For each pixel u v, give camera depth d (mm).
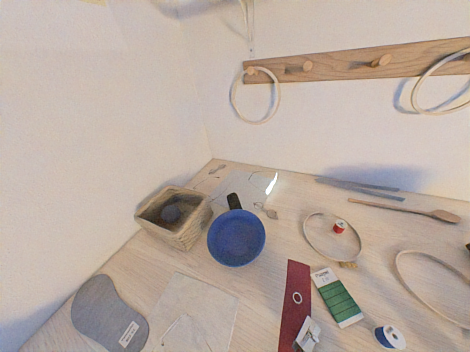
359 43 377
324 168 631
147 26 419
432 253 379
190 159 696
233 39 477
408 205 498
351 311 301
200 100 666
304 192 586
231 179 690
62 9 279
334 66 411
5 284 279
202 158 783
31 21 252
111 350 289
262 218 506
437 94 378
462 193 490
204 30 493
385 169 538
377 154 518
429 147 450
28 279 304
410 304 308
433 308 293
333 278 351
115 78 374
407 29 336
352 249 403
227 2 428
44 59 271
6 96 244
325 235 440
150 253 442
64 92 301
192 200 544
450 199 503
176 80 542
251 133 667
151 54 443
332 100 473
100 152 374
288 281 357
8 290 283
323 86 460
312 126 546
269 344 281
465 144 415
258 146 696
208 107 672
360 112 464
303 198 562
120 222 453
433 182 503
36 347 304
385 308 307
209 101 651
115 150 404
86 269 394
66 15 285
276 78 480
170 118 549
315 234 445
